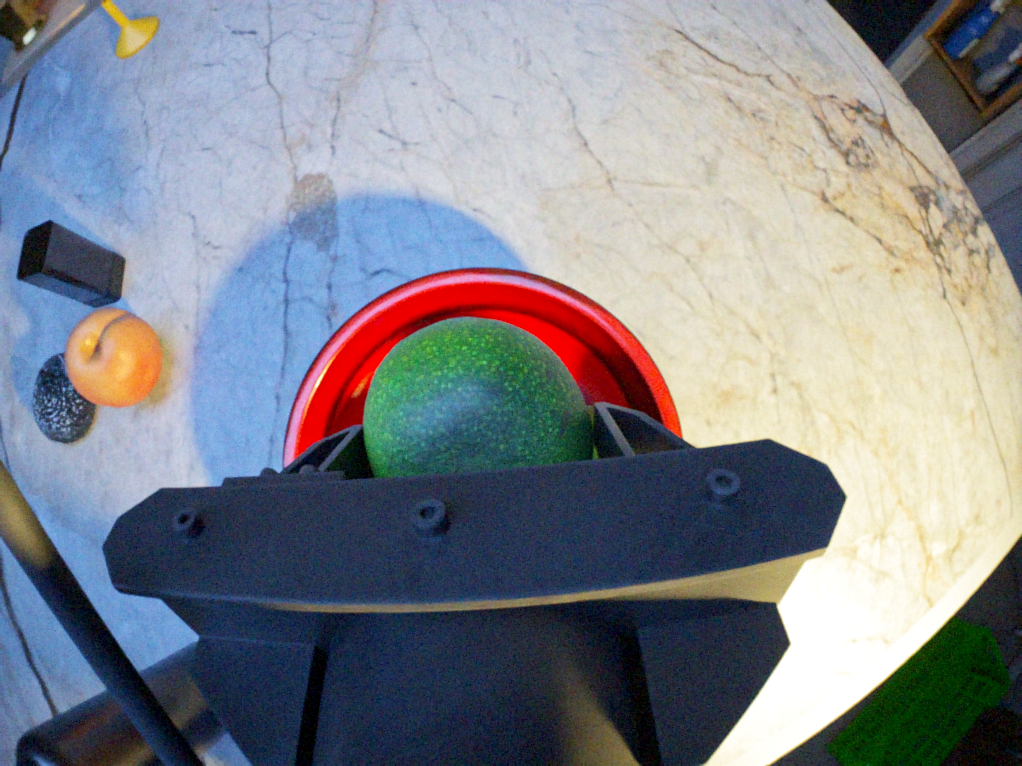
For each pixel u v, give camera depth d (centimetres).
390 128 36.1
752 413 32.9
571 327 30.4
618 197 34.9
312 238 35.3
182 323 35.1
